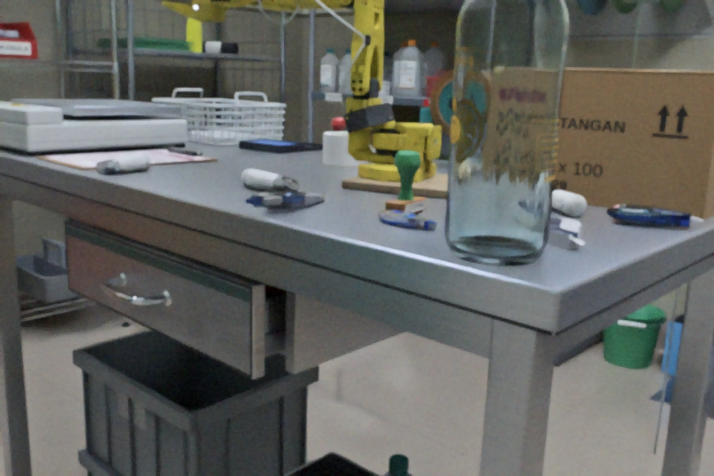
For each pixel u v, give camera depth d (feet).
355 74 2.962
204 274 2.724
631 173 2.629
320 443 6.332
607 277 1.788
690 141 2.478
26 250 9.509
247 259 2.567
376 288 2.146
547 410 1.895
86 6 9.536
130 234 3.125
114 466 4.480
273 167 3.557
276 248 2.250
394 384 7.613
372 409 7.019
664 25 8.305
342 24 11.792
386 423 6.743
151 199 2.727
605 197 2.707
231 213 2.390
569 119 2.756
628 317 8.079
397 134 3.008
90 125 3.846
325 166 3.671
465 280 1.762
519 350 1.798
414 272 1.872
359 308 2.208
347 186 2.933
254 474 4.226
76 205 3.446
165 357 5.078
